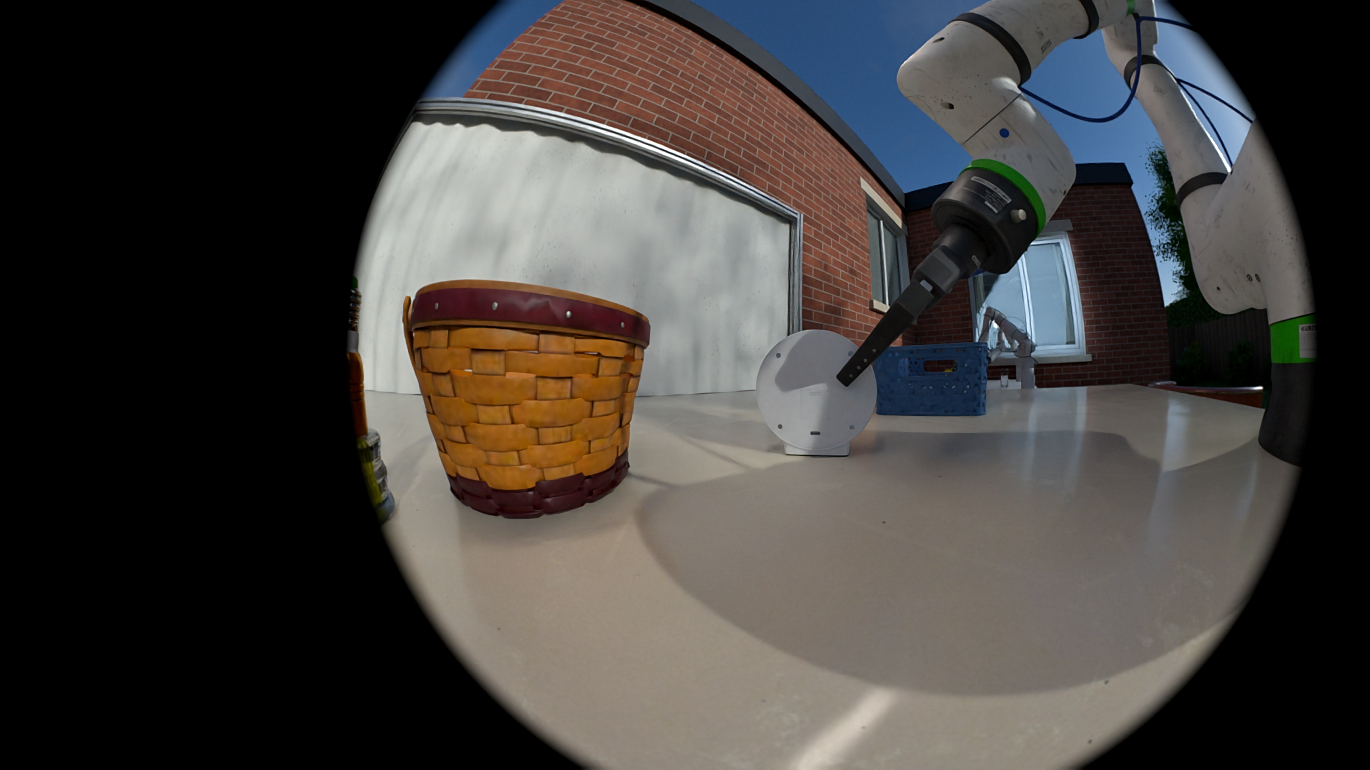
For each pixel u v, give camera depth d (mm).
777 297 1221
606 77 556
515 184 329
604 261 622
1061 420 286
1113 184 1879
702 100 1034
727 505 141
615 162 592
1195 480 52
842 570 88
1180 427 126
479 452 50
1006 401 514
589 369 108
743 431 343
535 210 410
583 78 463
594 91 541
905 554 95
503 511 56
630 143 584
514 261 383
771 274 1182
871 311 2504
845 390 244
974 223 209
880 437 309
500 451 60
